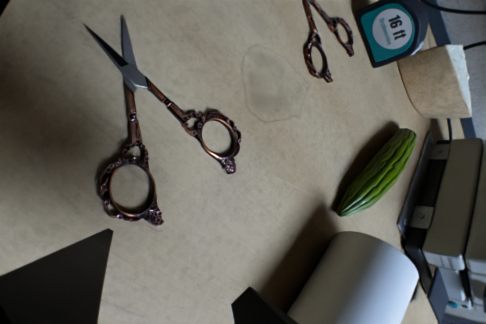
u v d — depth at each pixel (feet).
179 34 0.538
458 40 1.645
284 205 0.723
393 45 0.941
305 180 0.780
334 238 0.783
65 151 0.407
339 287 0.612
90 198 0.430
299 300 0.658
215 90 0.592
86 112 0.428
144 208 0.483
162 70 0.515
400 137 1.028
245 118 0.644
